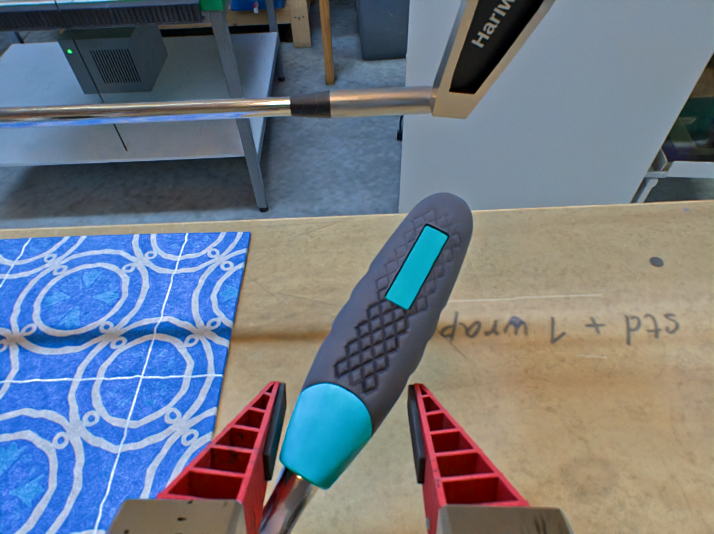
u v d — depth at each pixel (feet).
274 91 7.239
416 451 0.453
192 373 0.896
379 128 6.494
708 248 1.055
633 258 1.046
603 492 0.748
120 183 5.977
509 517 0.338
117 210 5.653
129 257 1.096
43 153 5.176
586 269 1.033
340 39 8.245
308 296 1.020
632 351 0.902
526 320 0.956
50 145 5.268
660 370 0.875
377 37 7.403
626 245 1.071
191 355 0.921
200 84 5.986
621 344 0.912
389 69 7.508
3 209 5.753
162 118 0.788
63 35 5.512
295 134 6.492
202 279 1.043
